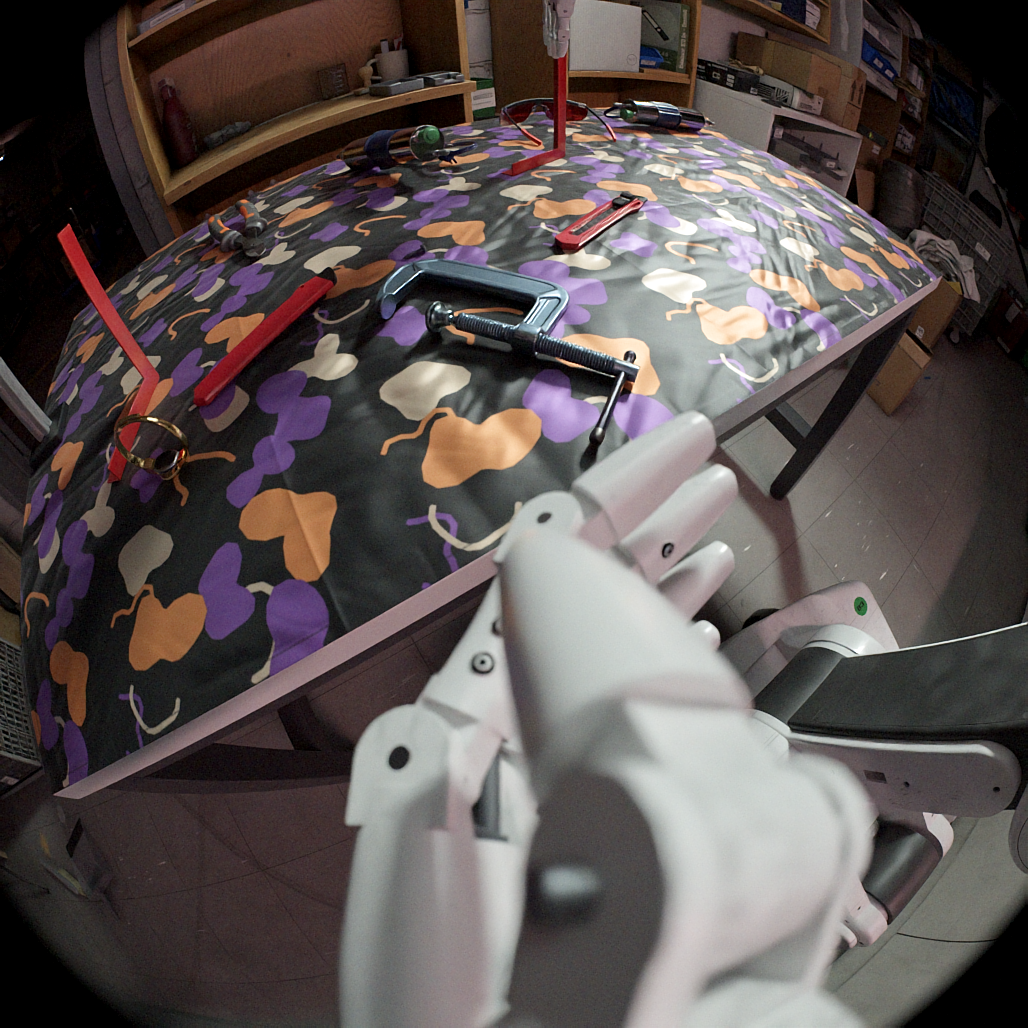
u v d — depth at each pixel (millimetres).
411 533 230
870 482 1074
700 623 119
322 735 664
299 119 571
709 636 115
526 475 244
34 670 182
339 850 712
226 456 260
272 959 538
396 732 58
